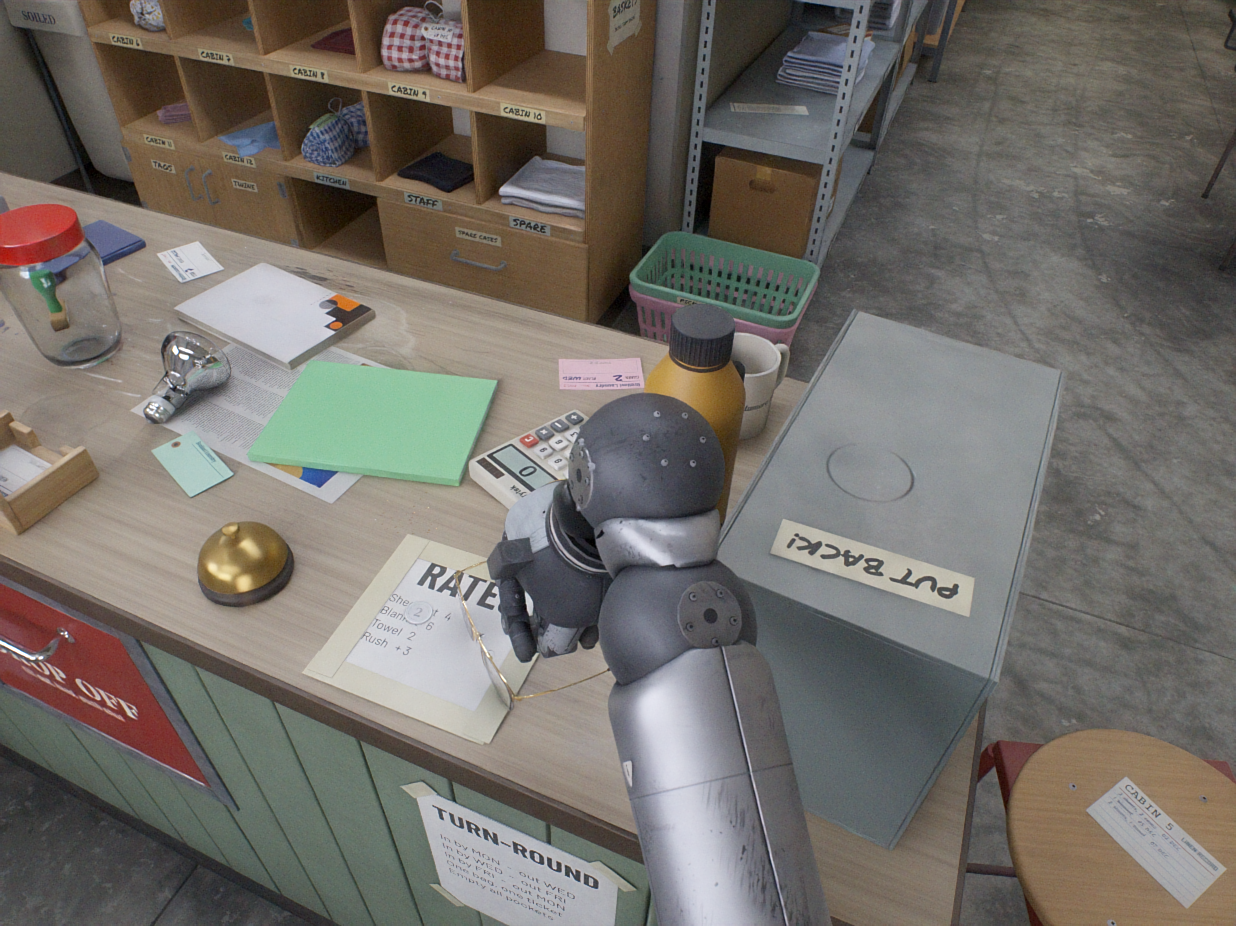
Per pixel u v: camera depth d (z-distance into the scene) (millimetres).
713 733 354
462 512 856
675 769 353
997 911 1465
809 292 2407
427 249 2580
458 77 2261
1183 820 930
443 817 821
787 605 507
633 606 379
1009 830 924
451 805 792
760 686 371
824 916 345
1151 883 879
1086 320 2874
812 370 2609
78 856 1481
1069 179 3721
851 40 2297
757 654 380
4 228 904
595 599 498
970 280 3041
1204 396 2582
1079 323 2859
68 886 1443
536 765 661
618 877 742
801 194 2734
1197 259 3228
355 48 2263
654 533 388
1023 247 3239
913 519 552
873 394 648
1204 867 890
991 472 588
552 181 2446
